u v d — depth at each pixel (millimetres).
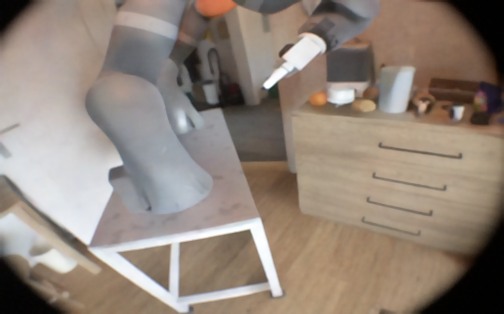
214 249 1308
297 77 1364
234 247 1301
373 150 898
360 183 1040
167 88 1016
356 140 911
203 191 696
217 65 3650
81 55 1212
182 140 1080
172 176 612
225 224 576
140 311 1002
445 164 769
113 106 451
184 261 1258
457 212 850
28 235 1288
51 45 1064
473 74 882
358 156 953
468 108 783
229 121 3086
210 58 3630
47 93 1098
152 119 495
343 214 1233
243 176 749
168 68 985
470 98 799
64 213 1243
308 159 1112
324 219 1381
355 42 970
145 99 478
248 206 622
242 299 1013
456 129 680
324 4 473
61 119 1182
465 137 677
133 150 523
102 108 451
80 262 1143
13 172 1004
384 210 1060
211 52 3543
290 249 1232
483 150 664
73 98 1220
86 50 1230
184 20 914
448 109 801
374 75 1136
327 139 982
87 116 1302
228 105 3637
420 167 831
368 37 1035
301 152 1107
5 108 941
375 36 1016
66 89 1179
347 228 1293
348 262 1100
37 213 1255
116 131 477
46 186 1149
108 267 1270
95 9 1213
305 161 1131
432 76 991
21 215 891
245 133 2667
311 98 991
